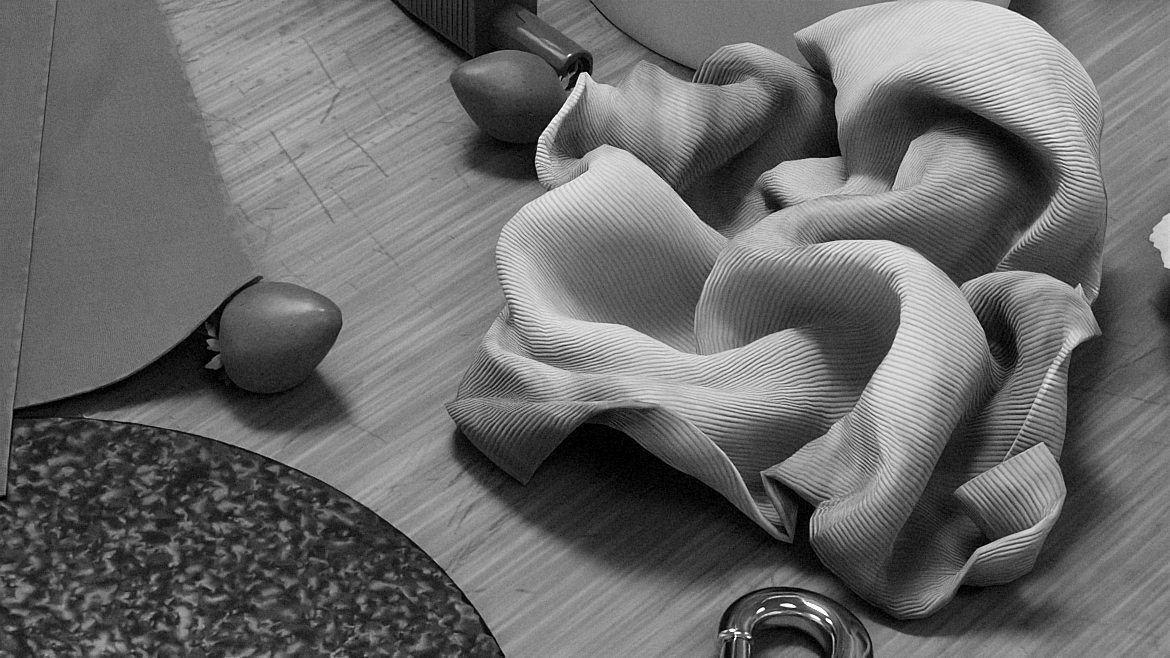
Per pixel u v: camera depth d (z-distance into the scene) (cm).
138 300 65.4
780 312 63.7
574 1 75.6
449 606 59.2
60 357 63.7
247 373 62.4
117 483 61.0
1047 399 60.3
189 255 66.6
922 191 63.9
